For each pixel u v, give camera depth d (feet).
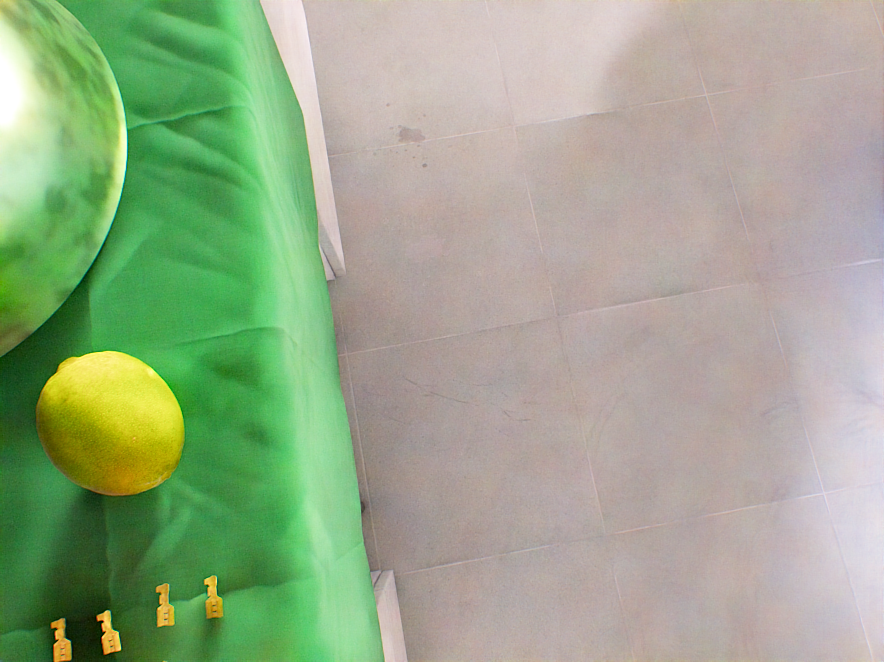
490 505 3.941
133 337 1.134
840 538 3.911
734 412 4.065
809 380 4.109
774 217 4.336
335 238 3.632
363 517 3.923
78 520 1.070
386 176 4.383
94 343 1.131
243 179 1.188
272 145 1.421
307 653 1.025
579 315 4.190
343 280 4.230
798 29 4.633
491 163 4.406
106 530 1.067
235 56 1.249
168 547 1.063
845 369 4.125
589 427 4.041
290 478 1.085
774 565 3.877
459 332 4.162
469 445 4.015
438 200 4.349
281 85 1.668
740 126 4.473
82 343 1.131
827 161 4.422
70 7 1.270
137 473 0.950
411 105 4.493
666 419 4.054
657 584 3.852
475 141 4.440
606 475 3.981
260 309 1.136
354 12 4.643
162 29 1.261
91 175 1.113
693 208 4.346
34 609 1.041
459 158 4.413
